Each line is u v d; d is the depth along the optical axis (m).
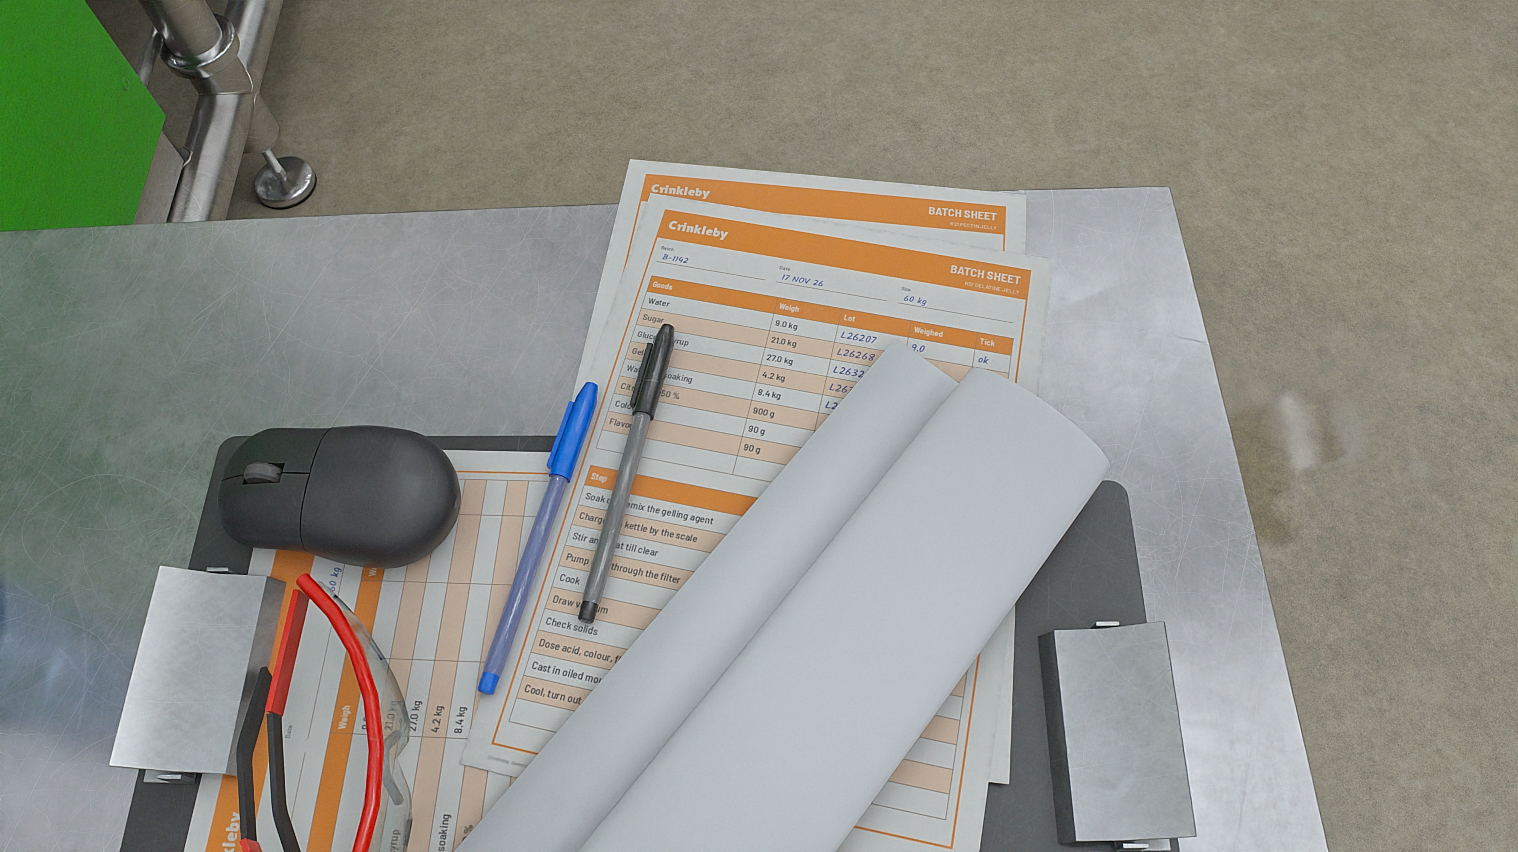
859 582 0.433
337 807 0.428
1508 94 1.814
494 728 0.441
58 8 1.184
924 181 1.747
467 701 0.447
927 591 0.431
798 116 1.816
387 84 1.871
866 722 0.411
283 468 0.458
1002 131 1.792
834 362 0.516
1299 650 1.388
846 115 1.814
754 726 0.408
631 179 0.569
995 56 1.870
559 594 0.466
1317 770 1.319
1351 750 1.329
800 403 0.506
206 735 0.432
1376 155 1.756
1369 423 1.534
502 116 1.830
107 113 1.276
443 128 1.821
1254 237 1.685
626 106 1.834
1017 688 0.448
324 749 0.439
